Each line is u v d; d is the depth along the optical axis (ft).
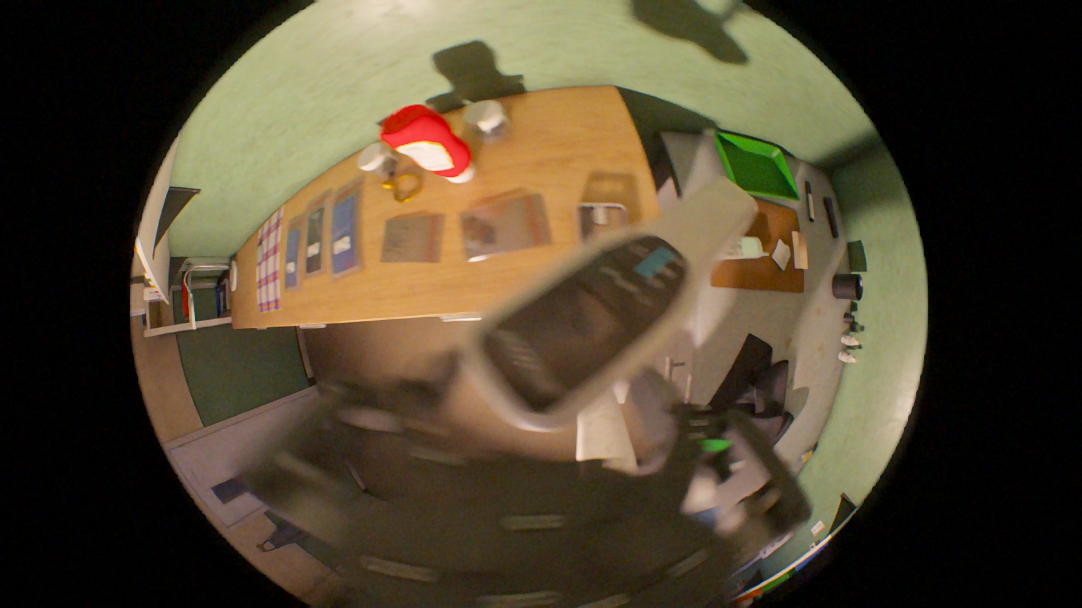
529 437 4.472
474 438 4.720
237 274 1.823
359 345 5.098
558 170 0.958
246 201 0.990
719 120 0.933
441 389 0.273
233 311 1.973
